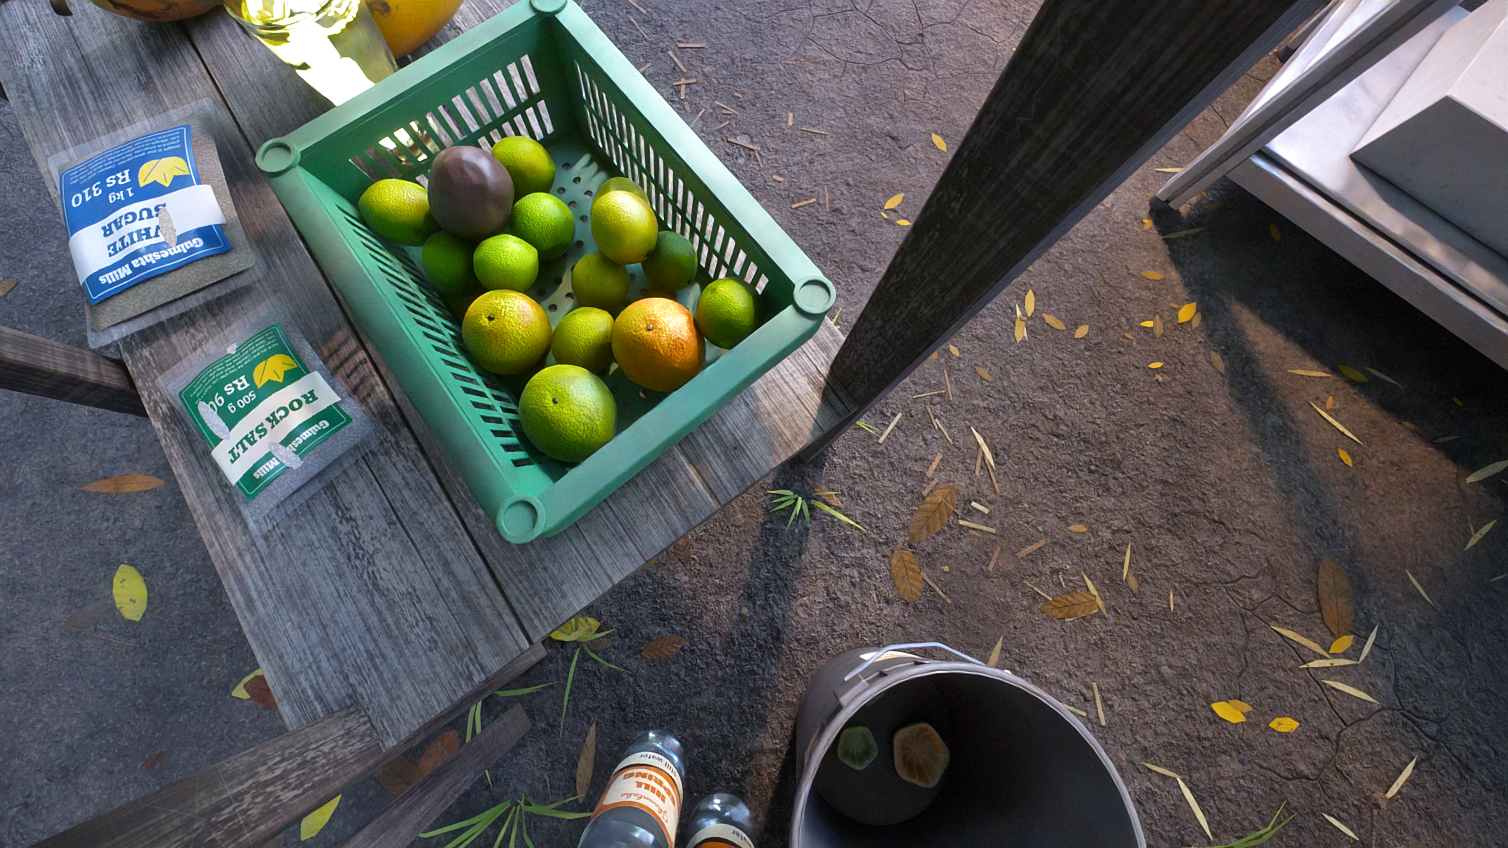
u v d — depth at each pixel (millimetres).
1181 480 740
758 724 661
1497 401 771
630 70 382
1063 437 755
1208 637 689
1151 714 666
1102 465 745
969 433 755
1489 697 673
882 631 689
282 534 396
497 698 666
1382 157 674
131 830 223
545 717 661
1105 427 759
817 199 850
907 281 263
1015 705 489
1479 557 716
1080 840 452
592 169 474
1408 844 632
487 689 513
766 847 628
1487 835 635
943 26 941
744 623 690
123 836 219
